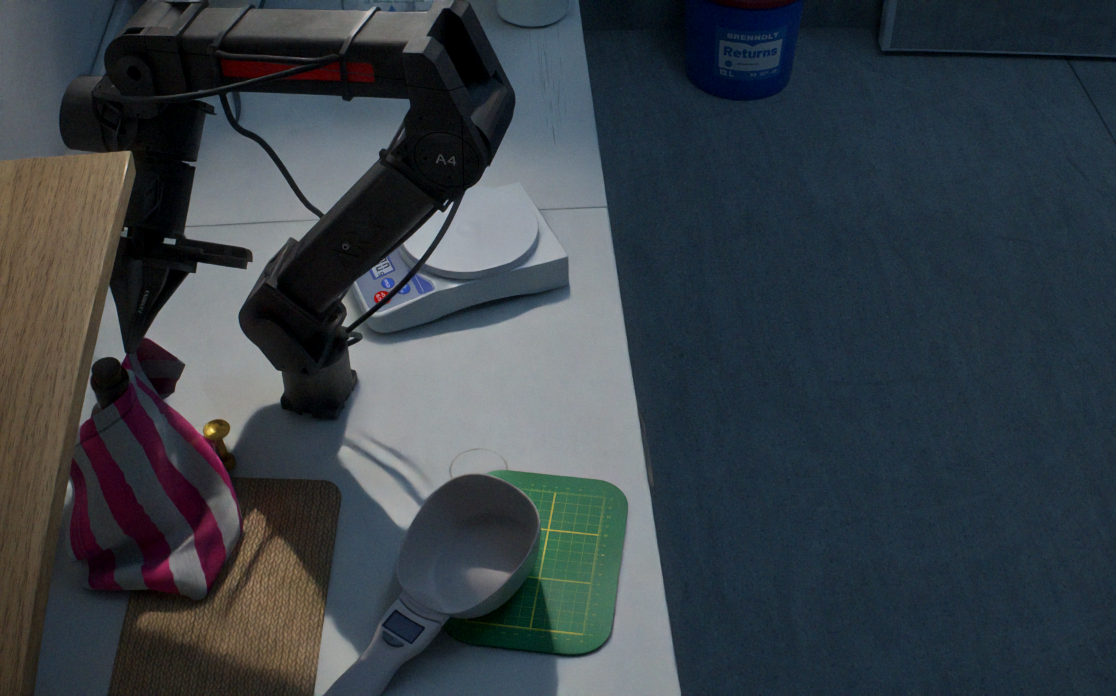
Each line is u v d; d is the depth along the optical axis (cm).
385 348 137.7
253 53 106.1
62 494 75.0
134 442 110.6
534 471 127.9
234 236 148.0
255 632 113.0
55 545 72.8
